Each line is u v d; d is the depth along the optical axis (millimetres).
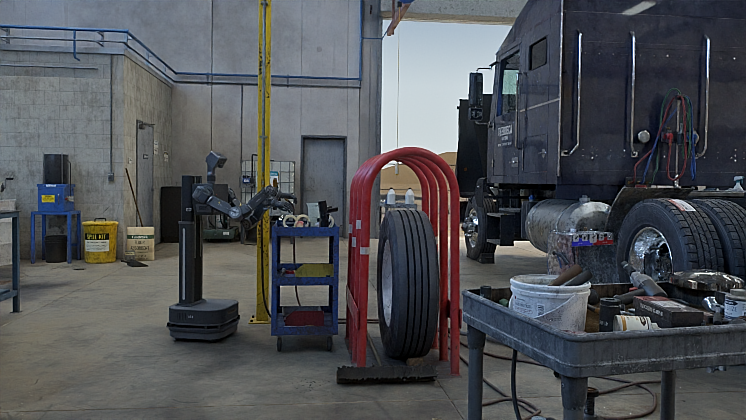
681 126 6310
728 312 1926
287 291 6720
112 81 9076
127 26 12335
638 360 1511
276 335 4341
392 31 11191
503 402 3415
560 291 1707
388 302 4500
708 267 4146
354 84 12901
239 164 12683
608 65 6421
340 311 5731
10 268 8112
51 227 9047
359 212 4063
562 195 6432
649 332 1514
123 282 7151
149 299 6172
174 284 7064
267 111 5196
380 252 4561
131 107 9529
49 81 8975
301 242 12017
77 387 3562
